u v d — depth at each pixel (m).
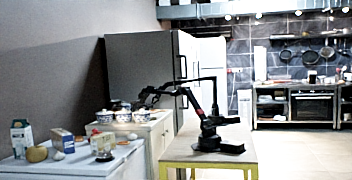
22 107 1.700
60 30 2.079
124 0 3.265
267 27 5.154
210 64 4.771
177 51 2.546
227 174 3.036
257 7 4.286
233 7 4.333
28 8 1.767
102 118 1.886
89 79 2.465
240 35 5.266
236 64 5.362
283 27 5.103
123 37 2.622
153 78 2.629
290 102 4.718
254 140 4.259
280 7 4.225
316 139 4.191
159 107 2.661
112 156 1.406
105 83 2.757
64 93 2.109
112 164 1.334
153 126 1.850
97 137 1.460
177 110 2.633
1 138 1.545
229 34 5.112
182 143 1.785
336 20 4.922
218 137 1.638
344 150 3.660
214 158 1.491
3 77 1.568
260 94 5.363
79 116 2.299
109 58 2.681
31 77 1.779
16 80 1.659
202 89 4.863
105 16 2.789
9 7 1.620
